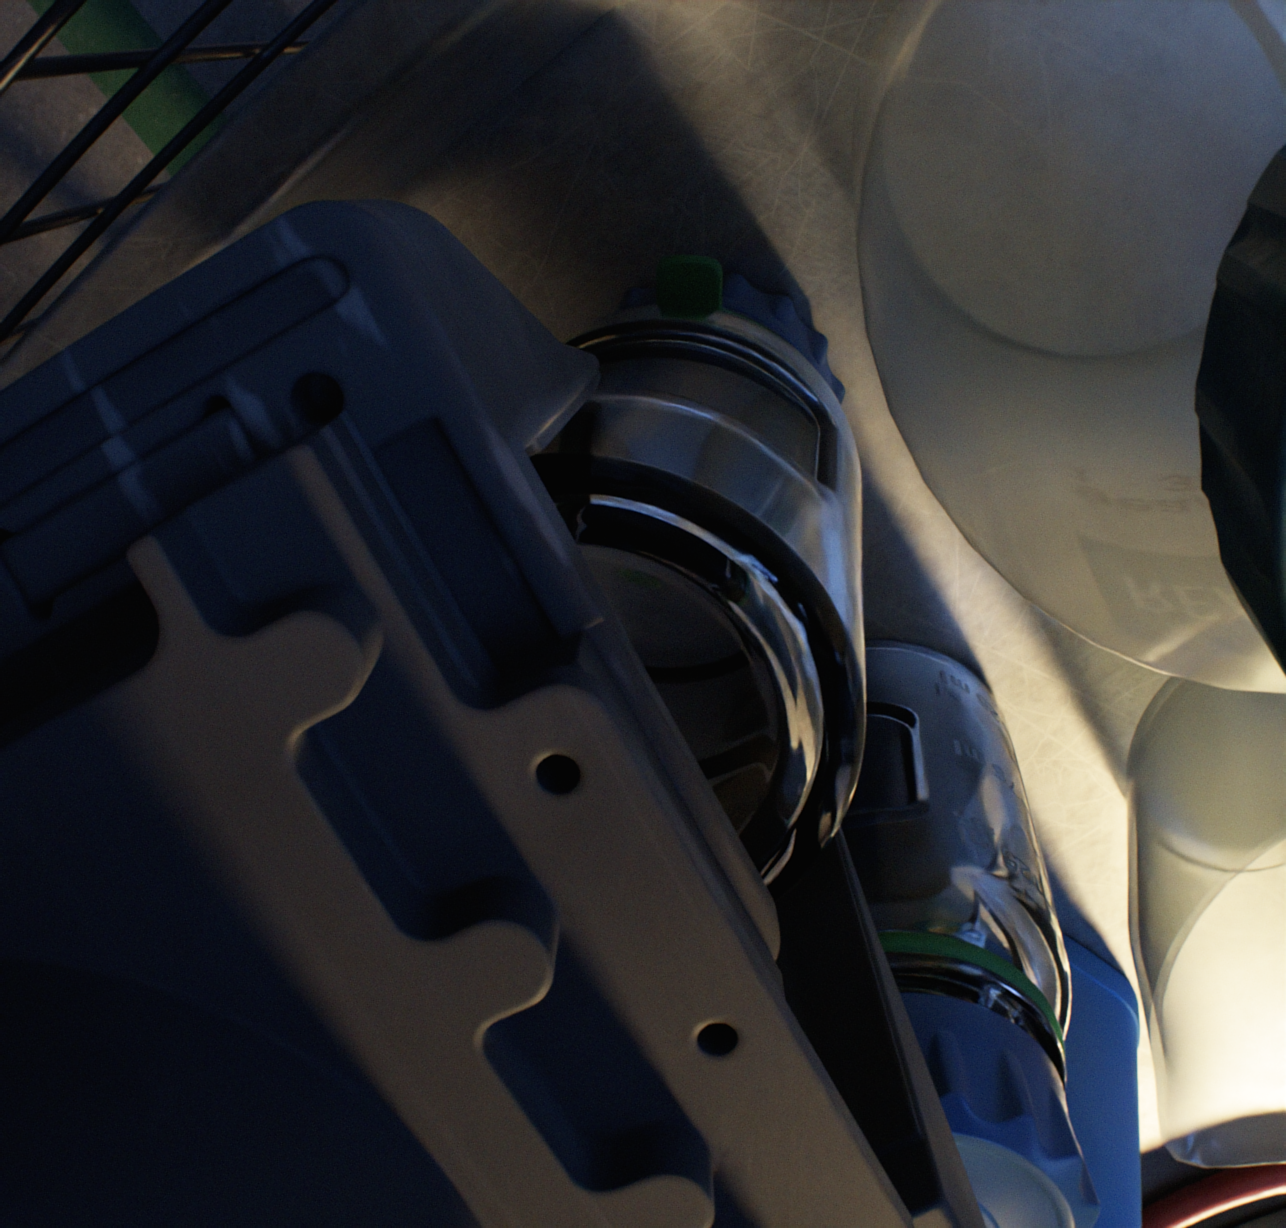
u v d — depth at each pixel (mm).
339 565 78
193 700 74
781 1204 89
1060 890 315
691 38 258
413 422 87
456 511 91
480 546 91
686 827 92
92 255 1227
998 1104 171
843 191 265
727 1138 88
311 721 74
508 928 77
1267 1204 344
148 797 76
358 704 80
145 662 76
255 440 87
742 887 98
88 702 74
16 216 234
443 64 187
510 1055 84
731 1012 85
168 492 88
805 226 268
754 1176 89
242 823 76
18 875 77
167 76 1157
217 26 1136
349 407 87
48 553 89
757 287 274
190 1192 65
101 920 78
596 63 262
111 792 76
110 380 88
